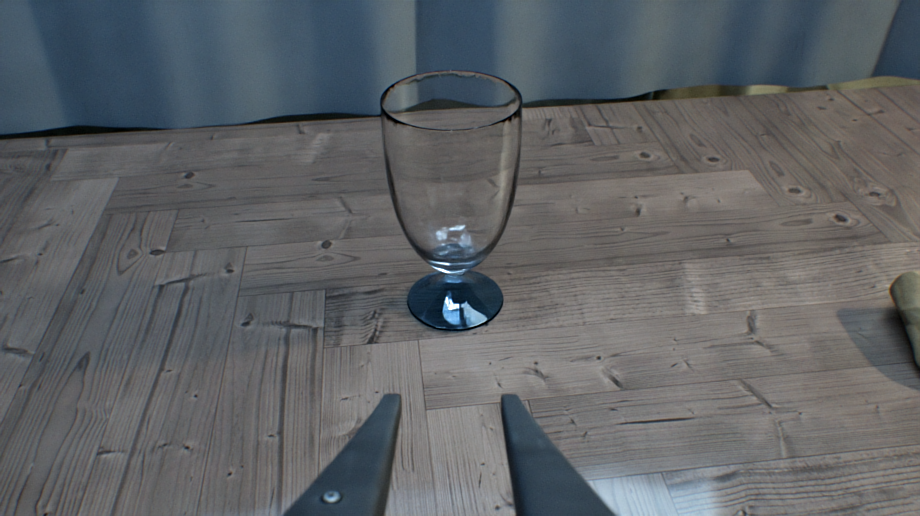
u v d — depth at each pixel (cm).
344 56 71.0
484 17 70.1
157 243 56.8
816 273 53.3
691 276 53.2
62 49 68.3
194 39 67.6
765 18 75.0
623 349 47.2
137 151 68.5
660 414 42.9
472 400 43.9
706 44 76.6
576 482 13.2
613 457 40.5
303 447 41.2
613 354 46.9
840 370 45.6
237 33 68.1
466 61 73.4
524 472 13.6
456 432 42.0
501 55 72.2
